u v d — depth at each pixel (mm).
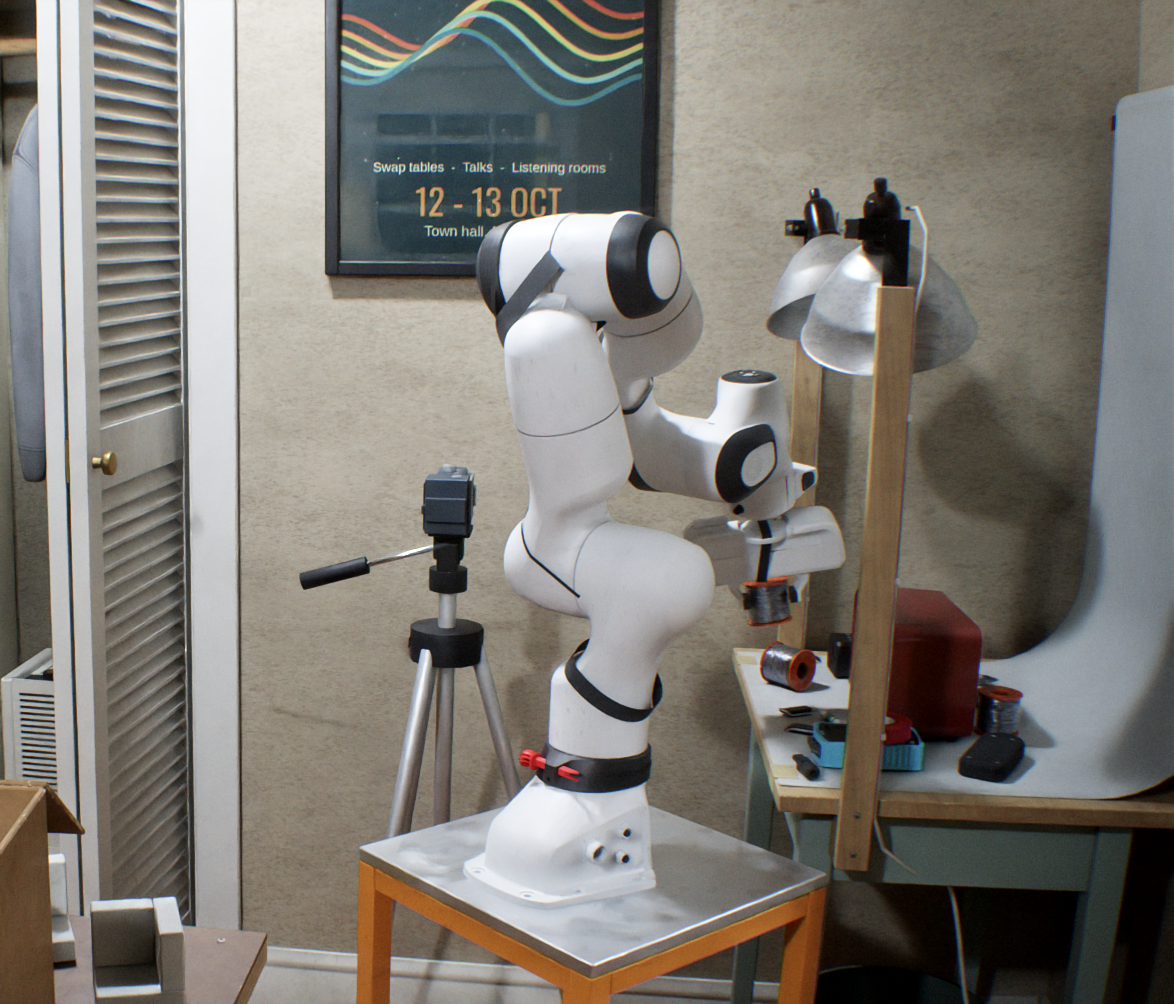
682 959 1613
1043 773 1844
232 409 2542
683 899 1676
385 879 1804
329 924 2719
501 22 2332
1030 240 2241
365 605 2583
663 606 1604
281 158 2455
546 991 2646
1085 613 2225
